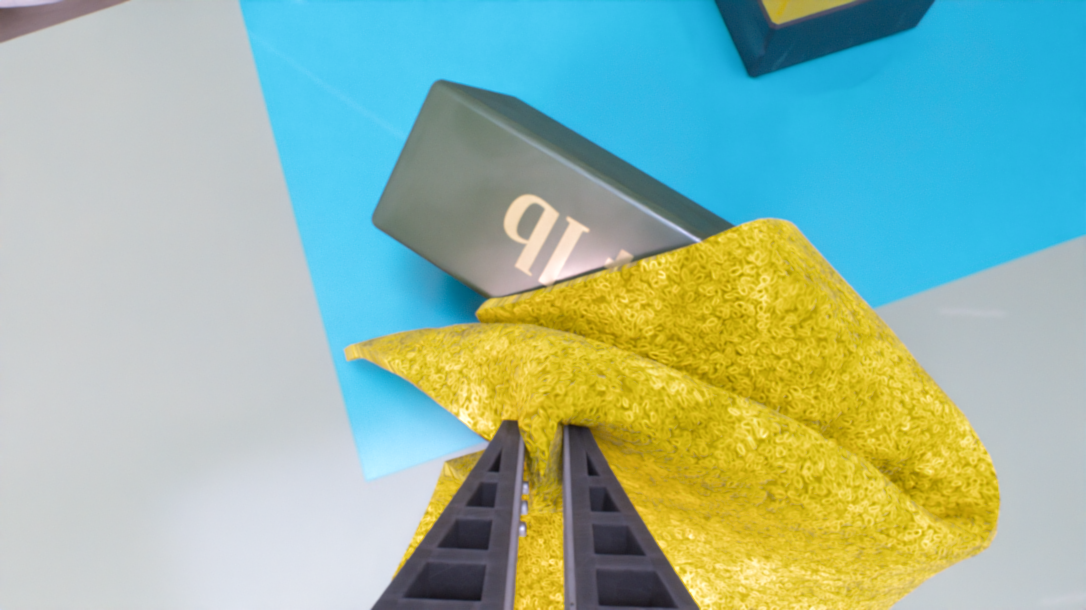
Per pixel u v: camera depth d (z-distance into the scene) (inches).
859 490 6.41
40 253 10.34
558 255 7.49
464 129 7.53
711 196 10.23
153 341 9.98
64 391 9.85
